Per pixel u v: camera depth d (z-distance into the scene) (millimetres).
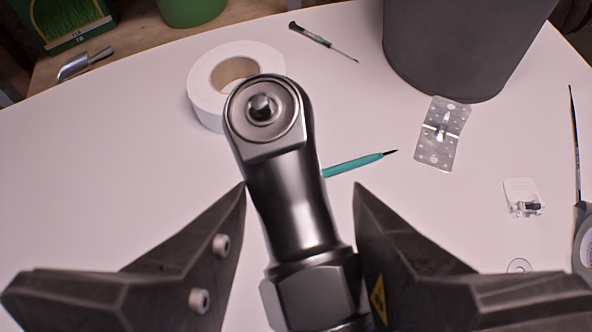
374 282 99
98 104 598
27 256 459
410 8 441
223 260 99
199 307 76
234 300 422
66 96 621
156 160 528
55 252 461
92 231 476
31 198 511
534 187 460
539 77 568
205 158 523
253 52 549
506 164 486
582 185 456
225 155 523
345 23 650
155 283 60
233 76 584
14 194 518
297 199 115
